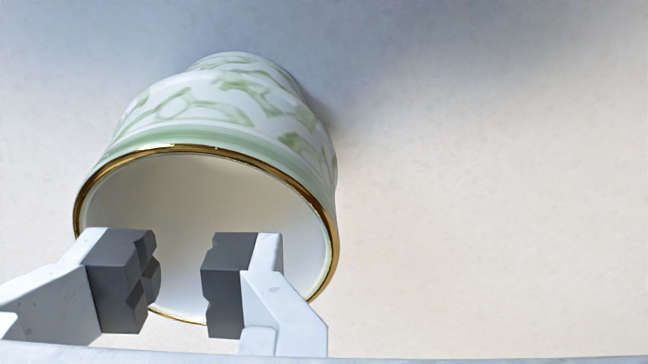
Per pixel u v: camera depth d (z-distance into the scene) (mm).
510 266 238
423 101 181
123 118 141
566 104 181
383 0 157
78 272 96
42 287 90
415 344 280
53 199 211
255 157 112
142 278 110
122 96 179
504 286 247
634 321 269
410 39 166
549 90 177
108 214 141
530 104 181
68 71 173
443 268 238
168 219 166
